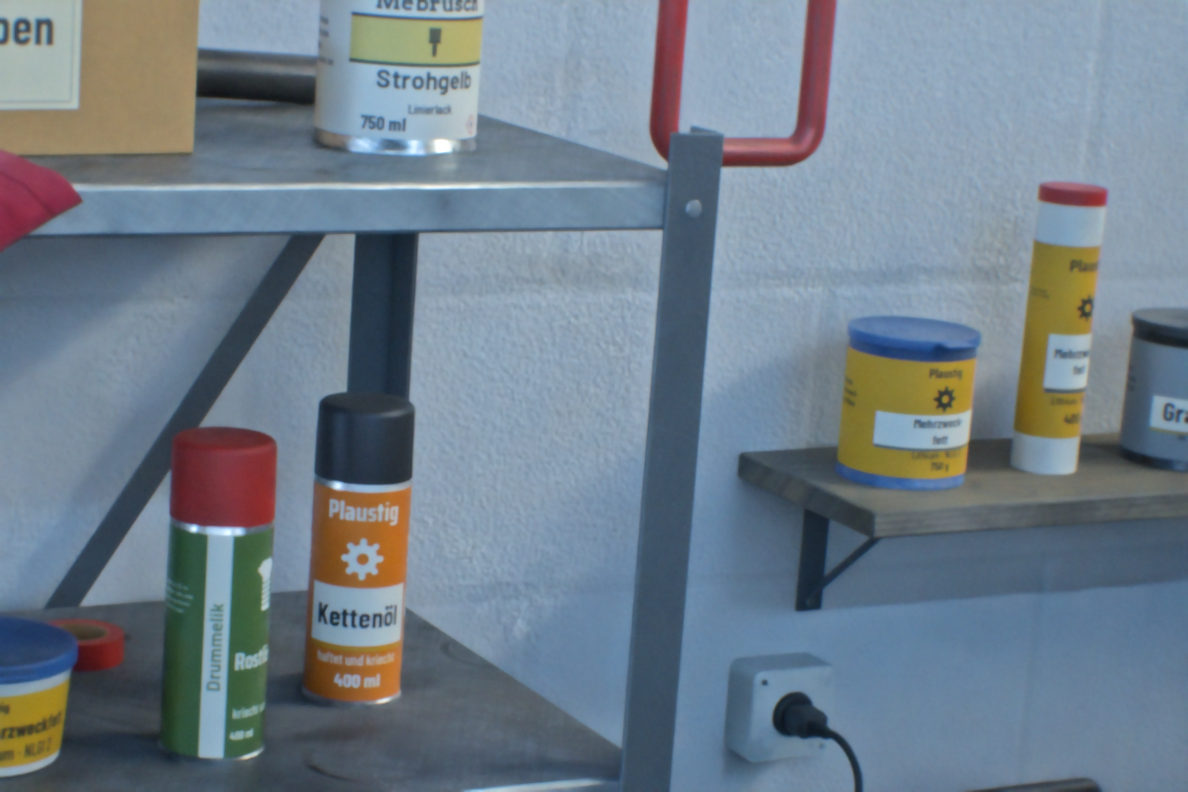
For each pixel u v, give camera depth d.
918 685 2.553
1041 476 2.392
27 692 1.767
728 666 2.459
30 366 2.124
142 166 1.687
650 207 1.764
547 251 2.289
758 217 2.367
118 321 2.146
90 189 1.606
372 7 1.789
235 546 1.794
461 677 2.032
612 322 2.330
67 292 2.123
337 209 1.673
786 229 2.382
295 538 2.251
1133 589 2.635
